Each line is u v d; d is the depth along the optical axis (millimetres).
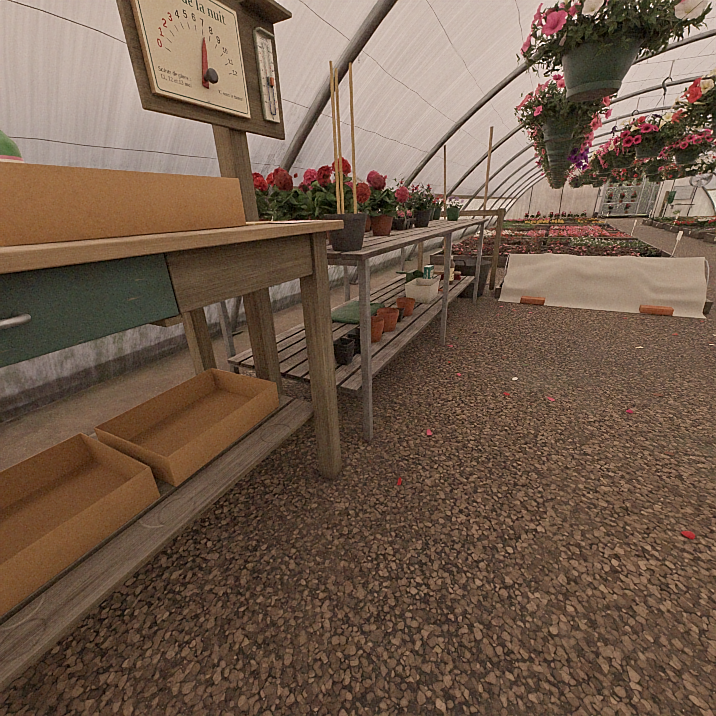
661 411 1509
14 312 394
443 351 2202
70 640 773
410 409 1589
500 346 2246
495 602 813
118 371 2003
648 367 1900
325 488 1159
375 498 1112
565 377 1825
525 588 840
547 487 1131
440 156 3658
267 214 1479
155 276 533
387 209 1561
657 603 801
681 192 12468
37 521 743
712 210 12278
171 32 778
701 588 829
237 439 990
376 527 1012
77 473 877
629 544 938
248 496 1138
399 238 1490
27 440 1474
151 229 548
